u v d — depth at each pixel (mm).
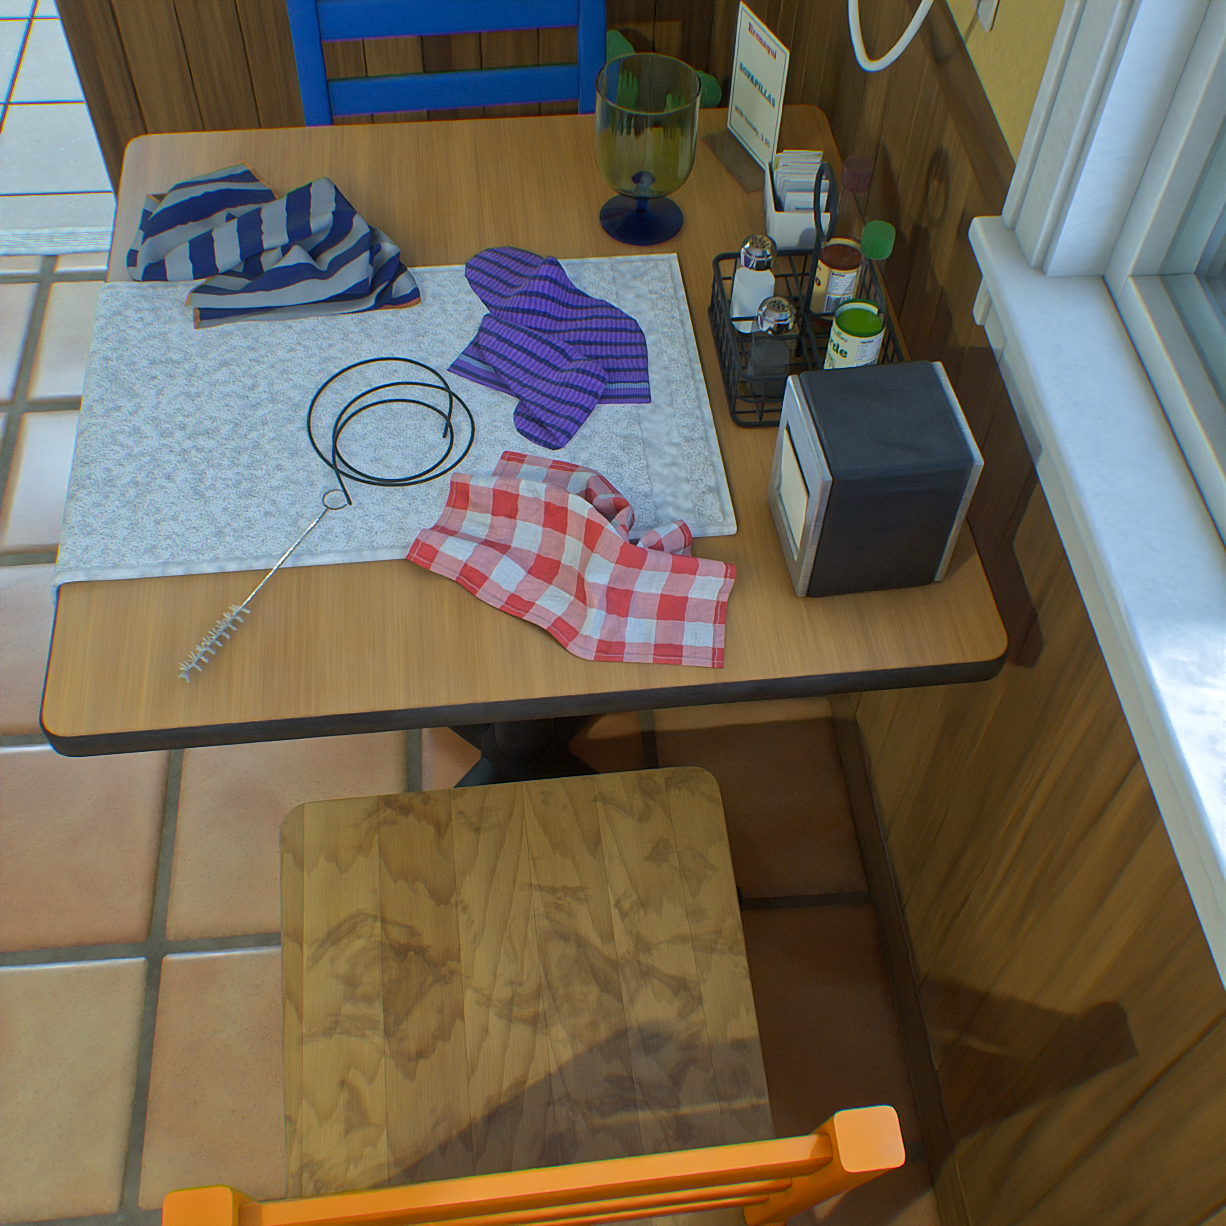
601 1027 1226
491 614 1124
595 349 1299
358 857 1317
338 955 1259
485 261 1370
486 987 1245
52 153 2684
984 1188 1420
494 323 1302
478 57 2313
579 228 1417
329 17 1759
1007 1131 1340
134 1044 1665
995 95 1229
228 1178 1577
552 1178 778
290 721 1064
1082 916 1131
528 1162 1156
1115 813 1058
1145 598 938
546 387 1261
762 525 1188
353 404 1254
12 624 2025
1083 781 1114
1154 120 1022
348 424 1240
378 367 1283
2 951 1733
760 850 1839
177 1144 1598
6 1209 1551
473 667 1093
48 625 2025
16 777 1875
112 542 1152
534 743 1785
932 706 1504
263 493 1189
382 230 1407
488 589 1134
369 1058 1204
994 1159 1383
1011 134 1197
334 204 1384
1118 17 966
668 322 1331
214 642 1101
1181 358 1040
